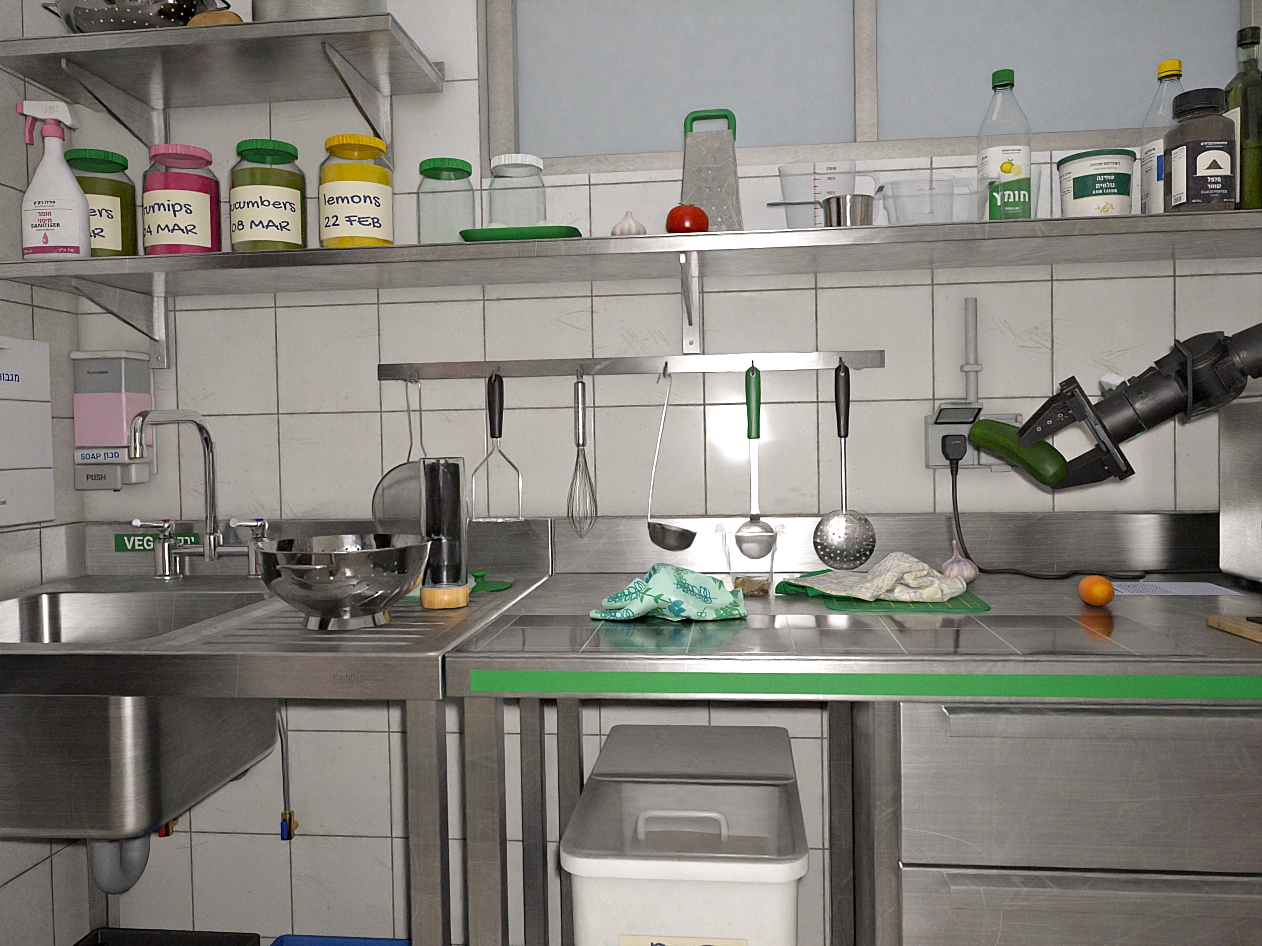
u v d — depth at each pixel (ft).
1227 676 3.400
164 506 6.245
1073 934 3.521
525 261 5.184
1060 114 5.895
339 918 6.196
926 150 5.855
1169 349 5.560
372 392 6.075
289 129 6.084
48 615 5.517
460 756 6.080
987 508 5.693
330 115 6.053
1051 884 3.454
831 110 6.040
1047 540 5.572
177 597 5.455
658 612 4.338
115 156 5.752
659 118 6.156
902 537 5.659
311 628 4.352
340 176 5.456
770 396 5.810
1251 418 4.778
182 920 6.313
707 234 4.922
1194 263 5.532
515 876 6.064
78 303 6.269
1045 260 5.442
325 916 6.206
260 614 4.776
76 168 5.872
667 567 4.358
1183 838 3.470
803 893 5.873
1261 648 3.547
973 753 3.541
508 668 3.679
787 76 6.063
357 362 6.080
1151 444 5.585
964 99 5.952
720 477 5.856
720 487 5.858
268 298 6.131
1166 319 5.557
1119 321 5.585
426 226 6.008
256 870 6.248
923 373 5.711
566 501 5.962
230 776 4.806
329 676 3.756
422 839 3.840
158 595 5.467
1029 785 3.523
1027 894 3.425
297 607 4.325
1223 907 3.356
